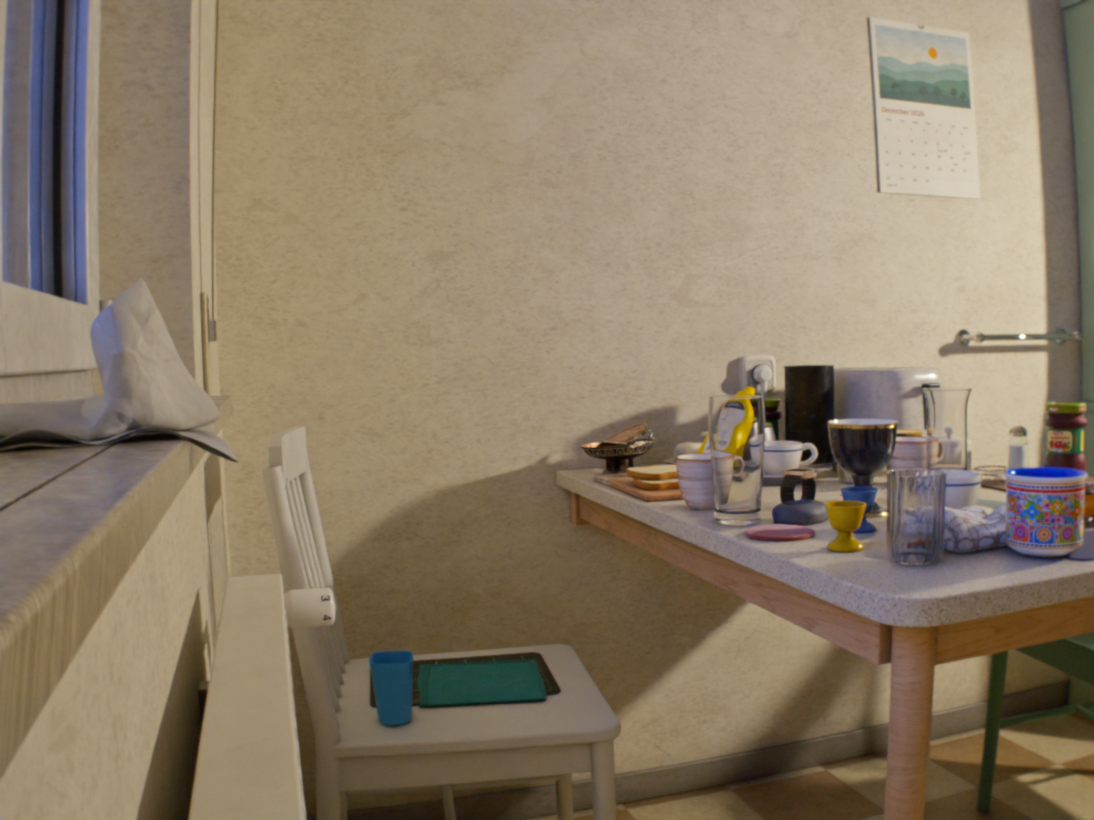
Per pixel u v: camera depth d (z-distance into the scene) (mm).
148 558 679
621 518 1728
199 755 583
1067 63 2314
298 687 1866
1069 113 2321
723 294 2067
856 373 1916
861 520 1118
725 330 2073
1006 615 992
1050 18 2293
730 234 2065
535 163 1939
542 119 1938
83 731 406
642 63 1989
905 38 2160
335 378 1855
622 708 2058
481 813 1969
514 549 1972
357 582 1888
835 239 2137
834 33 2112
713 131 2041
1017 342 2300
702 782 2108
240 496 1817
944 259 2224
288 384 1831
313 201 1824
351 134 1836
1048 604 936
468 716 1421
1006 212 2272
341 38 1818
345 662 1681
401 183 1868
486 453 1945
